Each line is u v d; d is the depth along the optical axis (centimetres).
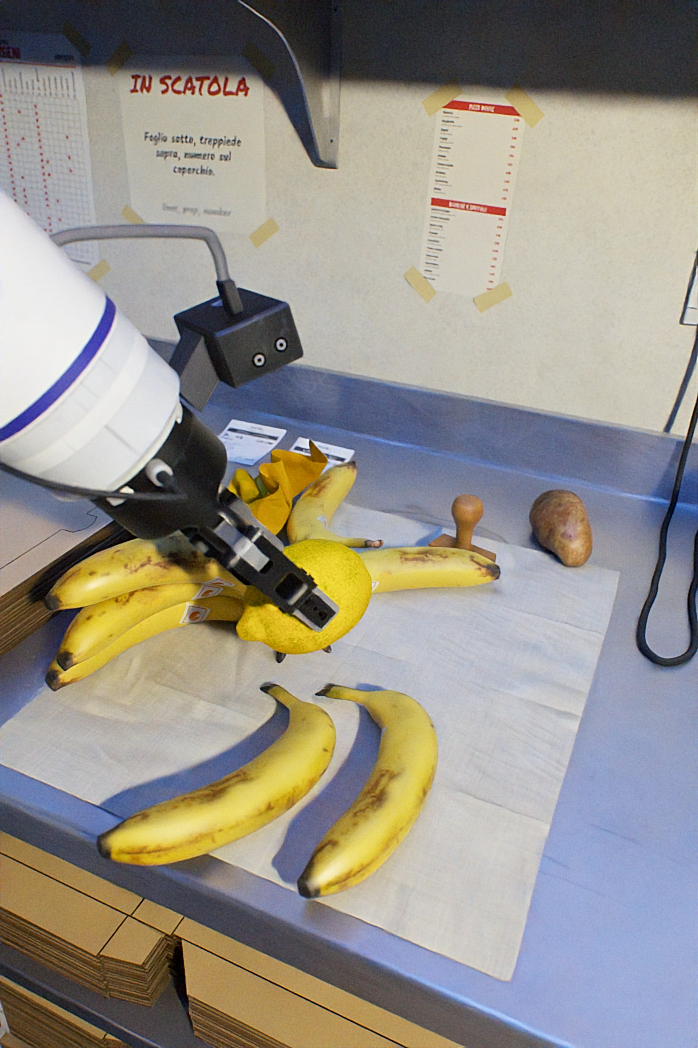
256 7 75.0
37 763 54.6
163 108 101.0
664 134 80.8
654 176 82.8
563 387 96.3
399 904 46.6
